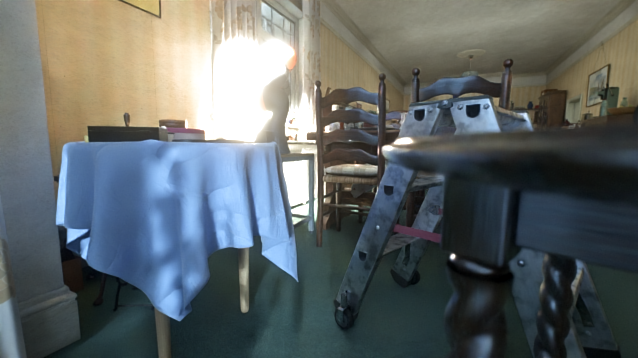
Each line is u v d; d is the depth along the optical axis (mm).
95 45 1508
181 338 956
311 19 3181
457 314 183
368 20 4500
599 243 139
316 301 1190
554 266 399
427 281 1374
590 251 142
